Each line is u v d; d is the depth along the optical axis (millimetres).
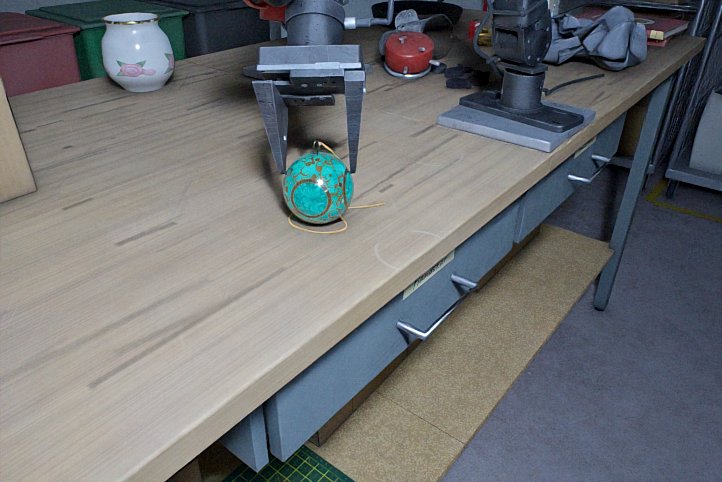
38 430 364
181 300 484
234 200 648
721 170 2497
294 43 542
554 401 1571
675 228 2423
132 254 547
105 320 460
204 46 2425
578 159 995
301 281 510
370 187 681
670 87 1522
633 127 2621
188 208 630
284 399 498
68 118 888
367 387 1229
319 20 540
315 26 538
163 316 466
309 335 447
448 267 692
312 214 567
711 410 1548
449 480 1353
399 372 1319
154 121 879
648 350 1755
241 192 666
